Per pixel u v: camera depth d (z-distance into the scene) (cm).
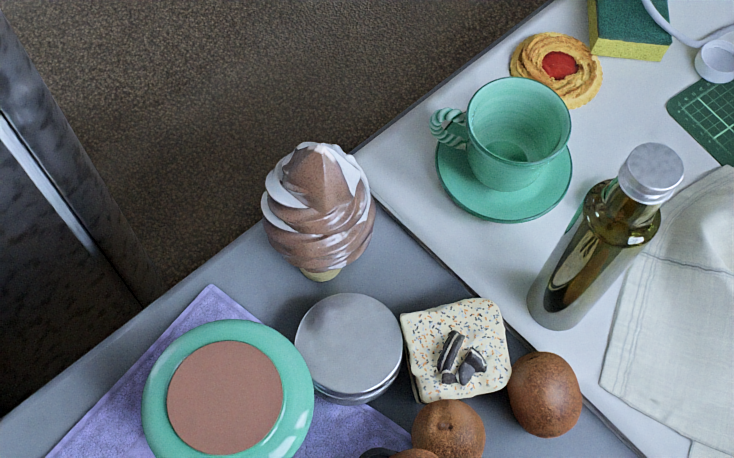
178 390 54.6
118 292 112.5
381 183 70.3
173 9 173.1
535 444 62.4
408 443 61.6
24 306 93.9
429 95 76.3
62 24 170.7
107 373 64.0
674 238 66.7
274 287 67.5
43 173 85.4
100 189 95.8
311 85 165.4
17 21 170.8
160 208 152.4
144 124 160.4
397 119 75.1
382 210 70.8
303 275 68.0
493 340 61.6
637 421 61.8
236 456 53.1
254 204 153.2
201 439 53.2
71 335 107.9
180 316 65.7
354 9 174.3
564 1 79.6
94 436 61.4
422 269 68.5
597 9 75.1
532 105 67.0
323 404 62.9
